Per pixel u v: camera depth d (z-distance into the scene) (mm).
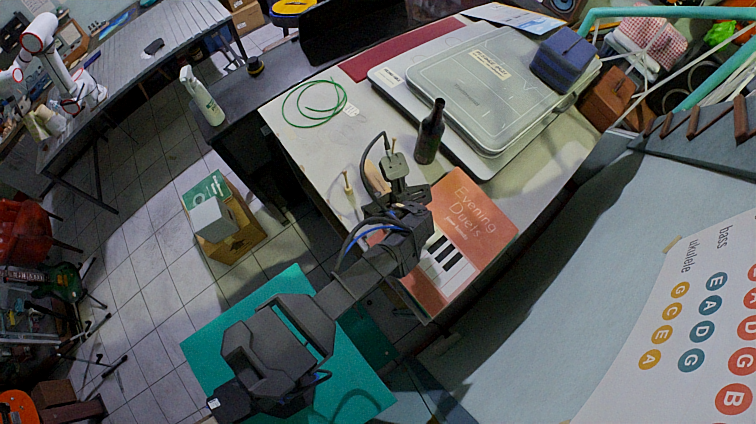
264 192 1340
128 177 1840
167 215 1711
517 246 1614
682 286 253
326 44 957
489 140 669
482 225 639
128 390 1237
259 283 1552
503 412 397
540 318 636
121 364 1302
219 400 516
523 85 748
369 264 396
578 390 297
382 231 637
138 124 2053
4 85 585
